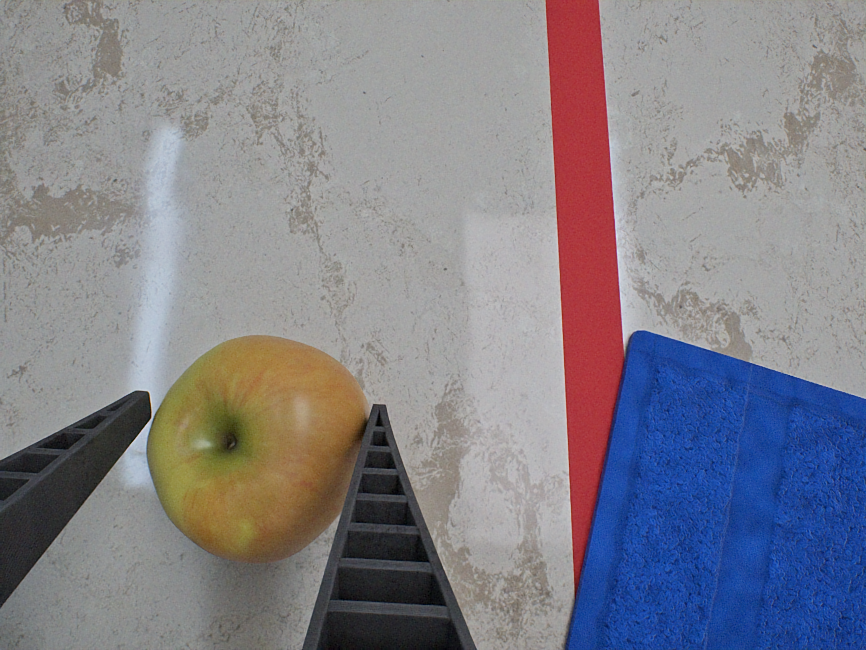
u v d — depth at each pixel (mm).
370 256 251
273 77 264
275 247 249
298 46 268
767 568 234
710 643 227
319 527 180
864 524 240
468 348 246
